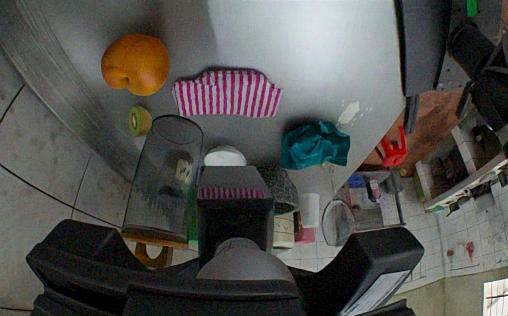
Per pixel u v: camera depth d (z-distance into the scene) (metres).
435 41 0.163
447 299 1.440
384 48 0.219
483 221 1.220
